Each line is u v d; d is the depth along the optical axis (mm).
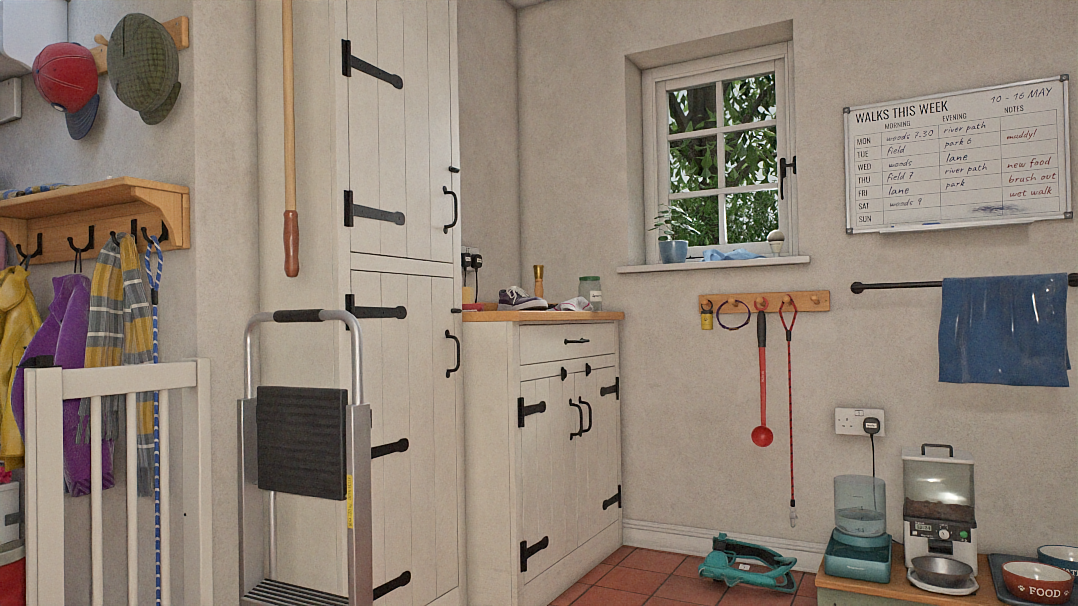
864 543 2025
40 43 1770
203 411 1527
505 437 1960
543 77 2846
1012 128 2070
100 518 1338
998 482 2092
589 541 2381
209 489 1535
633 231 2718
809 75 2354
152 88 1534
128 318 1631
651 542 2600
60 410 1266
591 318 2383
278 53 1691
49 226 1837
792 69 2560
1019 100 2062
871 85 2262
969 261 2130
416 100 1864
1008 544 2079
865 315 2268
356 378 1447
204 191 1595
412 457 1814
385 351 1730
